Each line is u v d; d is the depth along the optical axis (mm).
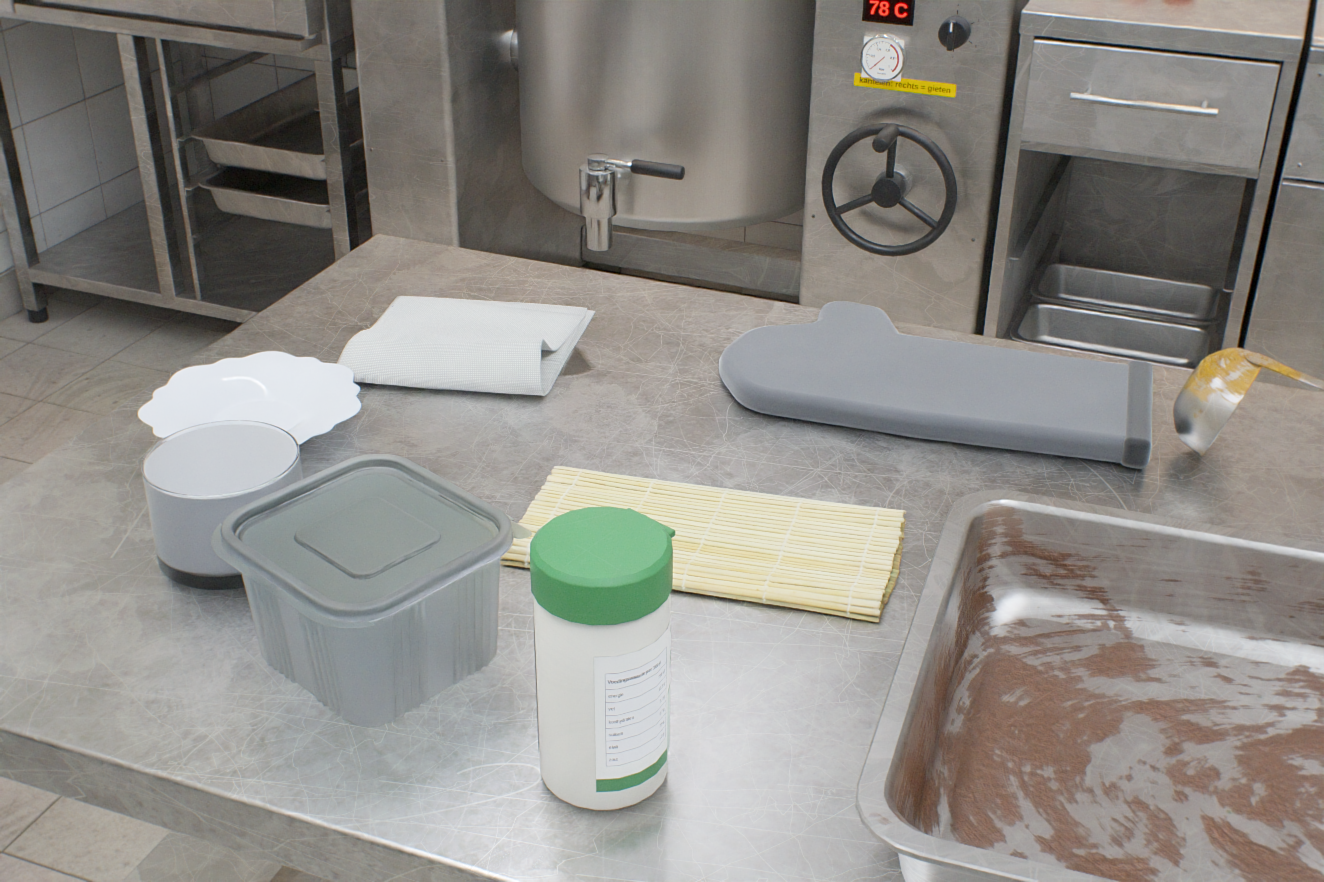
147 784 826
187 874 1273
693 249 3291
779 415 1162
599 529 761
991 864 679
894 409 1134
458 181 2806
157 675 890
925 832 781
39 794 2103
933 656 815
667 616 764
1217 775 826
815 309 1335
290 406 1159
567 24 2576
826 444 1131
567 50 2598
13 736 850
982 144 2403
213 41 2864
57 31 3379
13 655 905
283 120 3277
